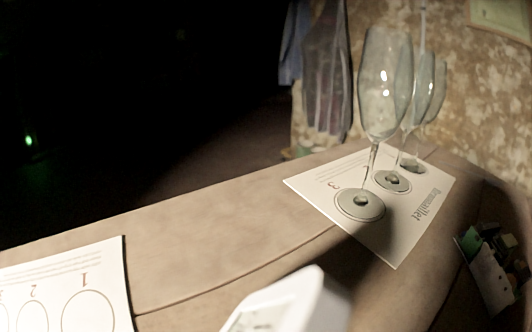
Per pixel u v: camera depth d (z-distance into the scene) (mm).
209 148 2276
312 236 221
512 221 184
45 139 2322
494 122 492
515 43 280
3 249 551
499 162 501
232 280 174
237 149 2249
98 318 106
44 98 2258
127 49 4467
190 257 191
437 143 765
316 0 1071
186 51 3120
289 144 2372
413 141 484
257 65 5971
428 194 275
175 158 2063
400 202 262
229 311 143
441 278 149
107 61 3870
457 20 476
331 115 1200
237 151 2205
